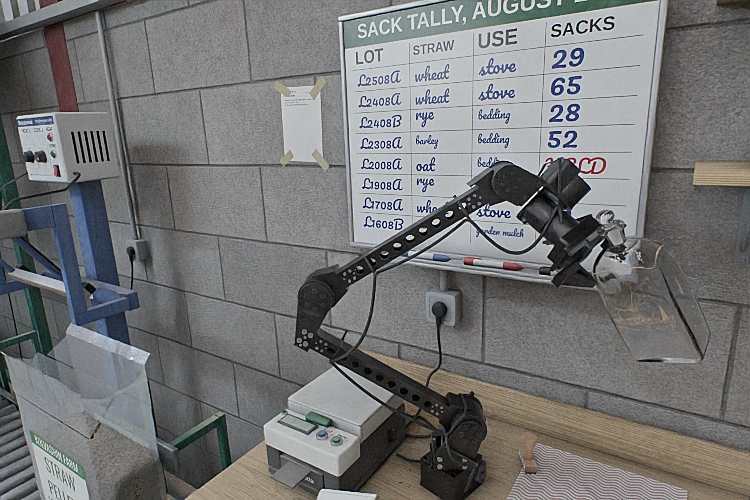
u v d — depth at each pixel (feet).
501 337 3.922
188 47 5.190
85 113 5.113
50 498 4.128
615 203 3.083
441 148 3.662
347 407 3.344
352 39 3.872
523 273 3.297
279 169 4.862
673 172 3.002
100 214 5.668
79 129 5.069
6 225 4.048
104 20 5.915
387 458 3.548
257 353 5.757
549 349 3.718
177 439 4.060
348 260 4.634
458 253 3.788
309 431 3.207
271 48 4.557
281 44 4.480
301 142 4.607
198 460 7.138
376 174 4.043
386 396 3.460
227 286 5.780
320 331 3.034
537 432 3.774
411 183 3.877
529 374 3.860
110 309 4.989
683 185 2.989
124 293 5.183
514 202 2.646
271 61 4.594
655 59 2.781
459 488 3.079
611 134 3.005
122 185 6.552
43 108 7.278
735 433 3.146
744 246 2.828
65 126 4.954
